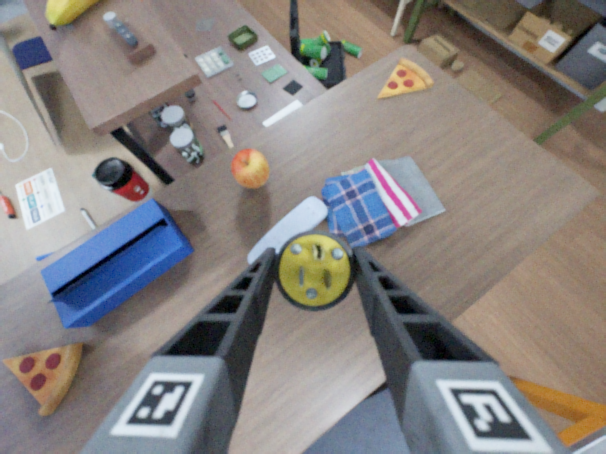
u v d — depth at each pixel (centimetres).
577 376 118.8
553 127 147.8
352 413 96.6
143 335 46.0
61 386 42.4
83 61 44.7
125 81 42.7
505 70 182.8
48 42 46.8
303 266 12.2
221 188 55.5
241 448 39.9
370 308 9.0
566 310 128.4
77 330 46.8
